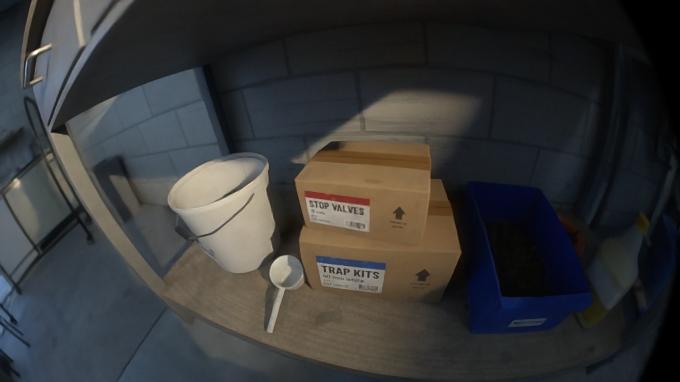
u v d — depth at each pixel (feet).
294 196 2.800
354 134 2.251
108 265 3.251
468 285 1.343
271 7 0.636
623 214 0.962
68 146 0.979
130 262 1.556
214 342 1.991
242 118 2.576
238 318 1.574
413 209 1.018
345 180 1.135
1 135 2.455
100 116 3.627
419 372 1.026
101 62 0.446
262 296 1.715
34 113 4.003
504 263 1.244
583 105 0.925
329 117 2.226
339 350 1.269
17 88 2.723
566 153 1.311
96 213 1.261
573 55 0.726
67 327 2.046
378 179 1.087
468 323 1.169
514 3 0.345
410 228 1.090
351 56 1.764
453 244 1.095
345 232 1.313
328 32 1.679
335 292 1.606
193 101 2.640
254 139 2.717
